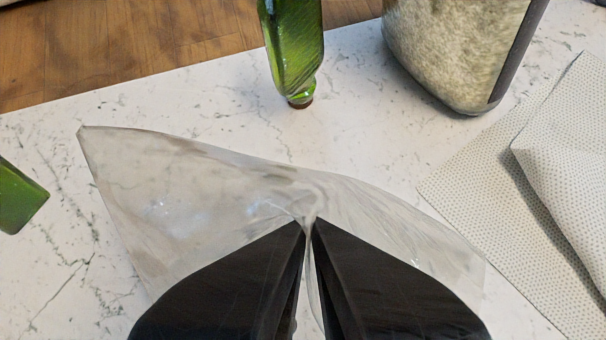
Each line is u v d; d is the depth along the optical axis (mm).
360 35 289
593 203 209
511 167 239
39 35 313
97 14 318
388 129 256
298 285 130
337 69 278
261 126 263
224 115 268
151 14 314
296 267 122
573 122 246
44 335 218
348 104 266
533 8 182
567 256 216
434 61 233
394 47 262
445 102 249
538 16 189
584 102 251
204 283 88
